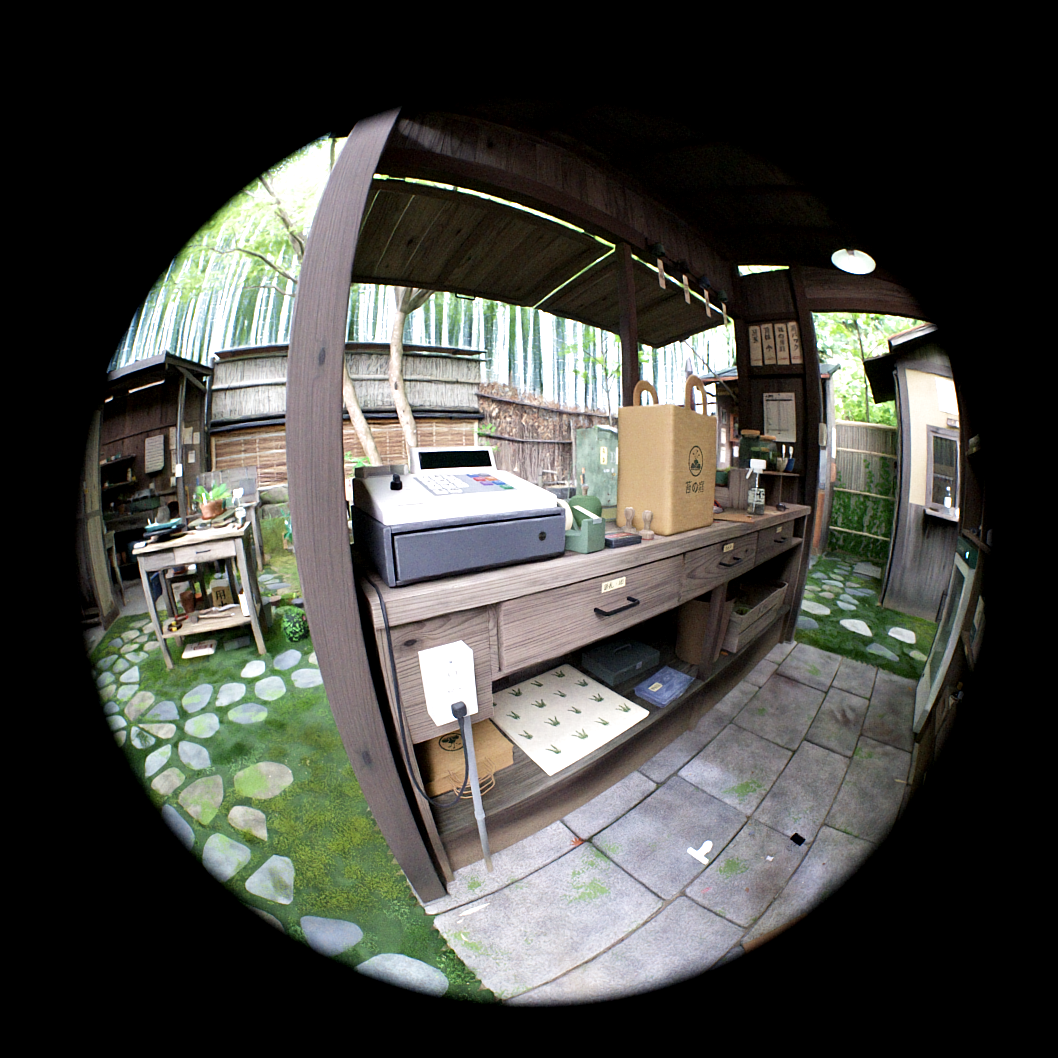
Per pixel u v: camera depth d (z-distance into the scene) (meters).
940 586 1.633
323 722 1.291
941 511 1.582
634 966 0.395
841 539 3.866
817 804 0.759
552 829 0.888
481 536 0.572
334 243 0.307
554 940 0.510
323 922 0.442
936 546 1.664
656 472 0.867
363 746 0.466
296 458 0.359
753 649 1.573
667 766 1.114
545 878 0.714
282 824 0.742
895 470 2.915
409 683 0.539
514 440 5.952
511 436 6.028
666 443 0.827
